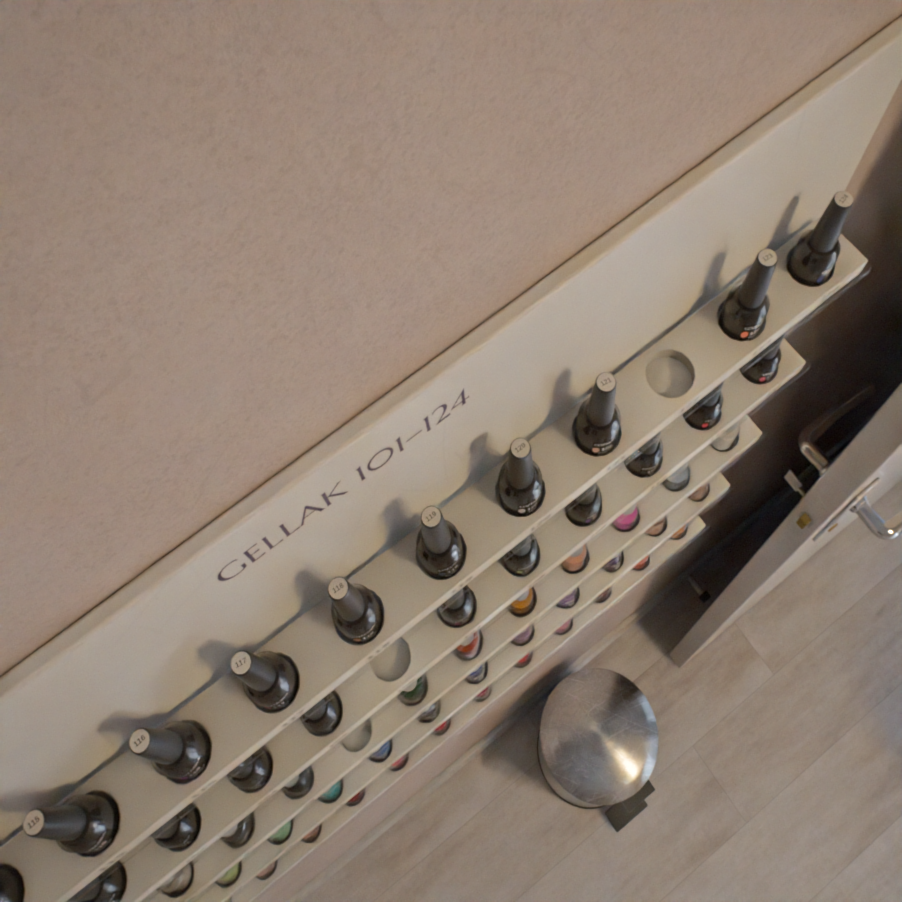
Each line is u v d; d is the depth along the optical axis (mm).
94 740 488
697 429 714
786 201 555
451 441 496
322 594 548
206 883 748
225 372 332
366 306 360
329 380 385
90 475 326
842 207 532
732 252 562
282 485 413
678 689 2011
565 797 1851
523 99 325
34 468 303
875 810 1880
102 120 221
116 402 305
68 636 395
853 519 2021
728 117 443
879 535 1054
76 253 247
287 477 414
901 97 584
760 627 2045
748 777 1928
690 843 1891
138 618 412
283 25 234
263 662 482
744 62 411
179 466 360
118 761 517
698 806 1917
